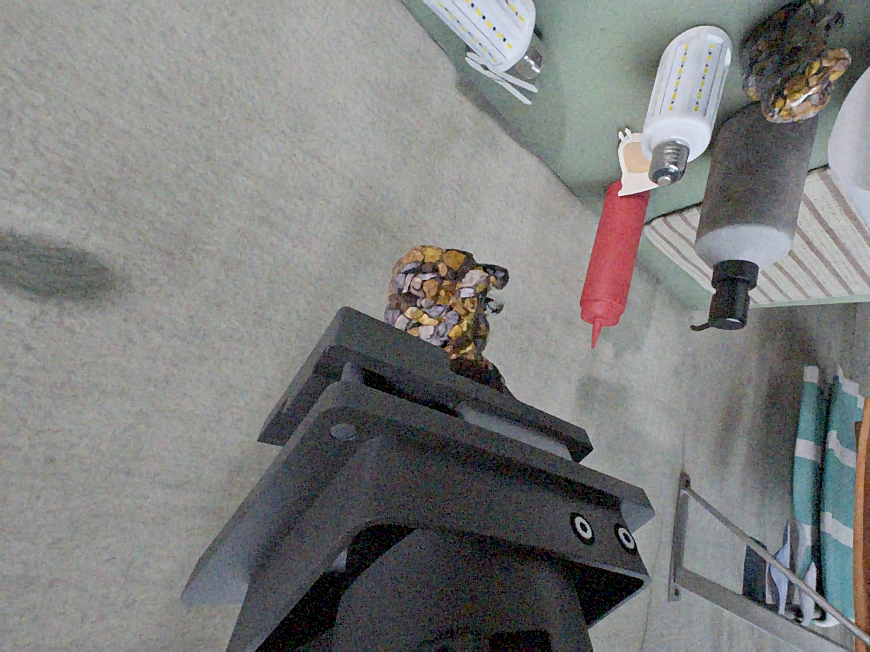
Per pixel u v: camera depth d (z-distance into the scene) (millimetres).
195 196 286
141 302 269
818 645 613
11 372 242
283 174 319
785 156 351
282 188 319
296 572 84
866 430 715
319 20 342
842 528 1024
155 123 276
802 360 1357
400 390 107
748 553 731
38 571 250
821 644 612
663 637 718
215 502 294
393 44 383
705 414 867
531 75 362
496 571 86
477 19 312
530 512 97
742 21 323
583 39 358
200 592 105
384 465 81
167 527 279
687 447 807
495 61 342
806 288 617
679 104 316
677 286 715
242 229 302
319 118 338
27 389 244
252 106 309
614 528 115
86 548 259
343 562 111
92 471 259
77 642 260
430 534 91
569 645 83
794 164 352
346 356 94
